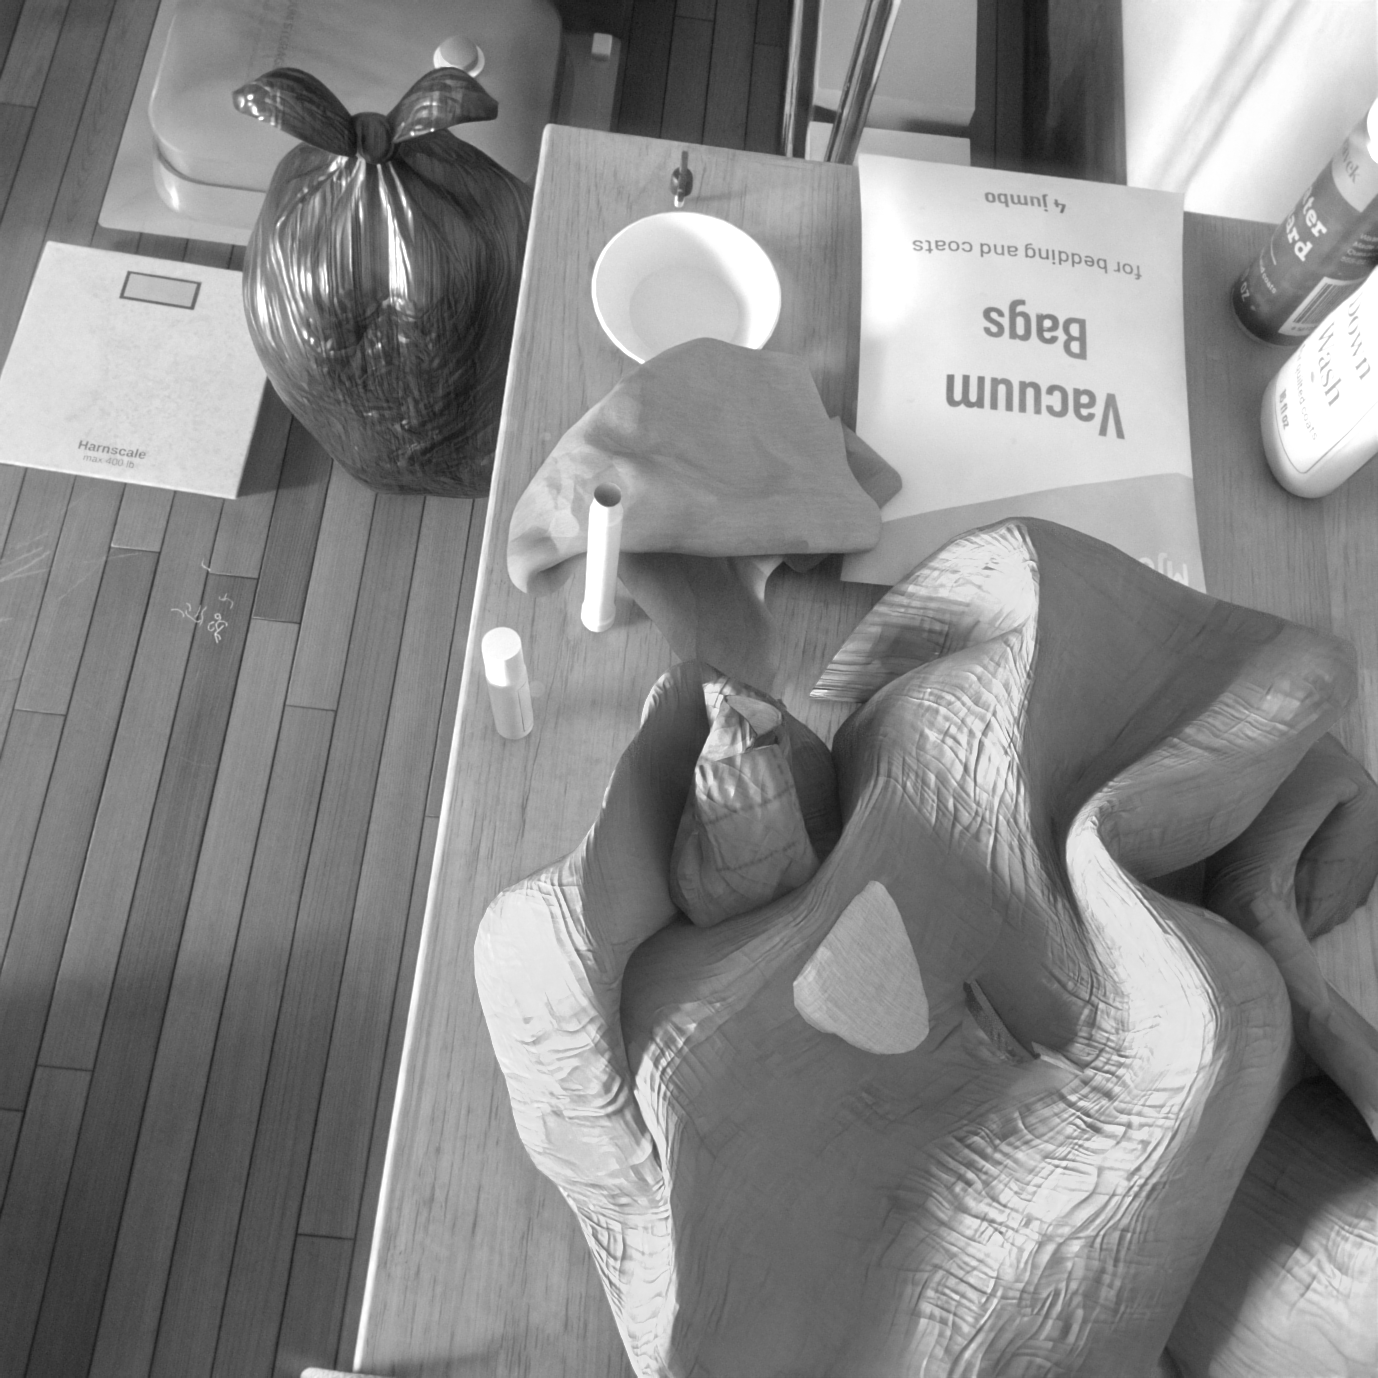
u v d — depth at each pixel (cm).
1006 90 187.1
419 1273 62.4
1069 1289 58.1
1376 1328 56.9
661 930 60.4
